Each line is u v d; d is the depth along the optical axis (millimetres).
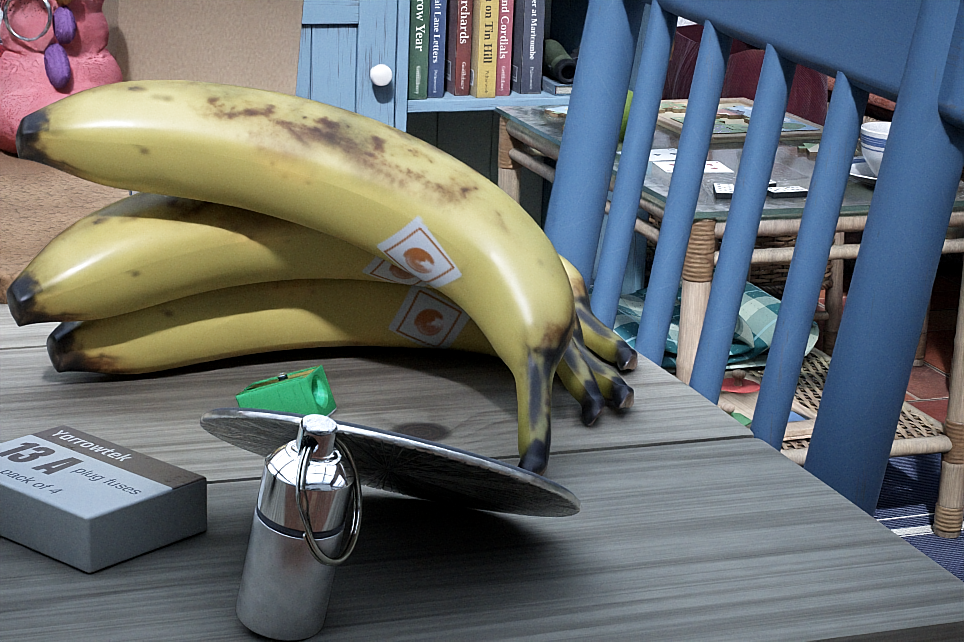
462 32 3081
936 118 712
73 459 558
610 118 1038
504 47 3098
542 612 513
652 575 538
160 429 632
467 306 634
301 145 622
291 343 694
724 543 561
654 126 984
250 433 526
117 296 641
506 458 624
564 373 661
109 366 666
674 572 541
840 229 2410
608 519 575
